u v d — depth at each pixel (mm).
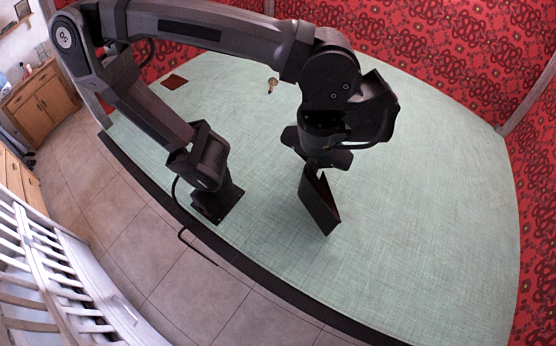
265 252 393
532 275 270
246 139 554
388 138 234
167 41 659
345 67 161
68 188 1207
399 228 430
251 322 891
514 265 346
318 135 241
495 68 557
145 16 132
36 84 1121
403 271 373
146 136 547
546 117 382
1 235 392
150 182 466
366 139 240
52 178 1237
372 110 203
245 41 158
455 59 671
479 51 567
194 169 299
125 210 1175
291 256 391
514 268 341
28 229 464
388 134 229
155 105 250
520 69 463
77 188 1219
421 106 717
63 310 353
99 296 636
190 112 609
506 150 637
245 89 684
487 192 497
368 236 419
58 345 307
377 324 312
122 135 547
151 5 128
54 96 1388
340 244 408
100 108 530
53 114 1460
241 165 506
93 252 980
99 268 864
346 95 185
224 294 965
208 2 154
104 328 474
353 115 213
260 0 929
